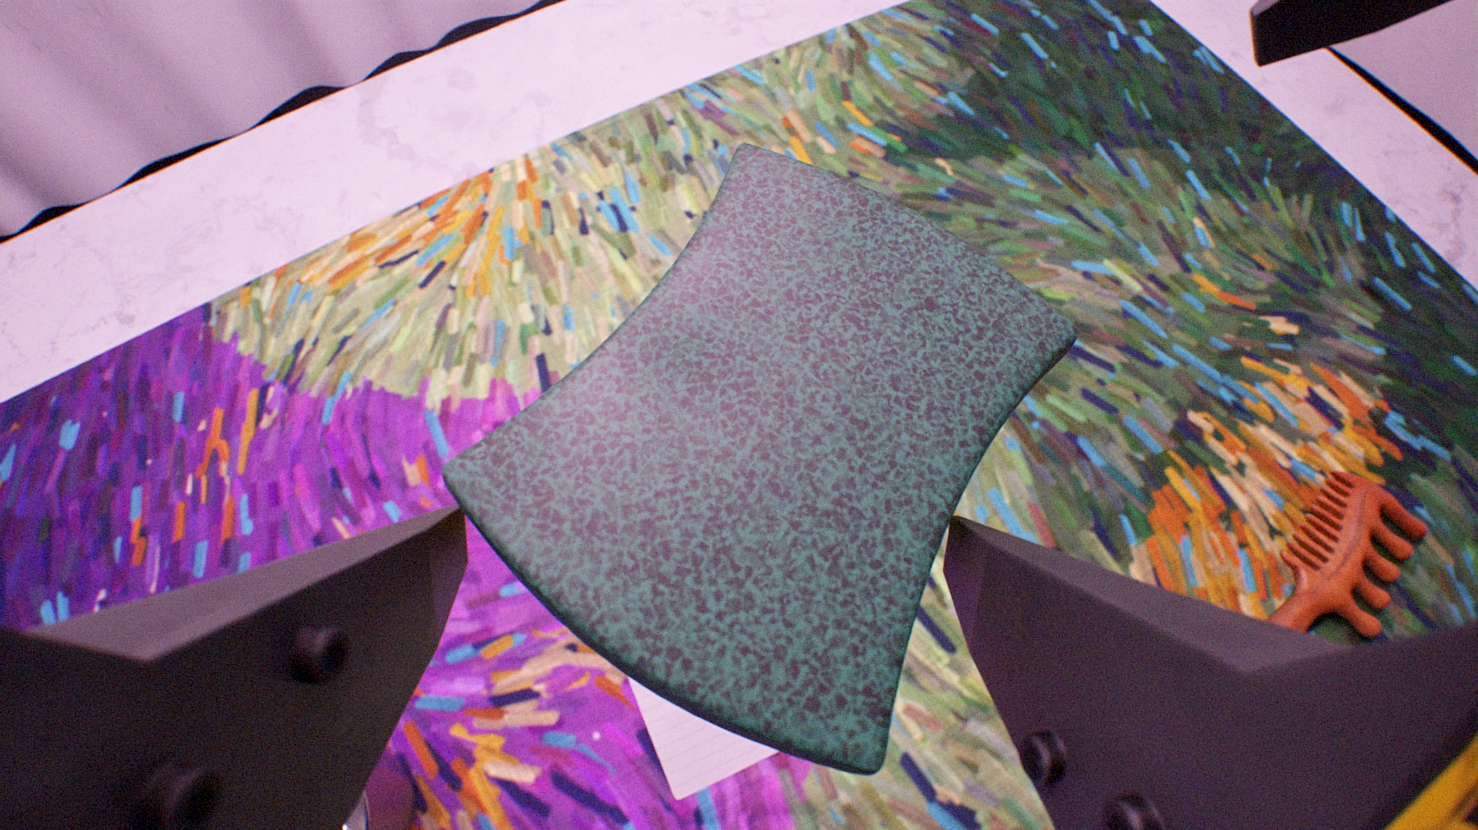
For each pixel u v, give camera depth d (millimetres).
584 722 365
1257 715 52
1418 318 469
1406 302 475
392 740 360
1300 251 493
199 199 517
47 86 448
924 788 351
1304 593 374
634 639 83
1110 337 462
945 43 581
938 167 522
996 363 107
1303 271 486
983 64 571
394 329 465
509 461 92
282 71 542
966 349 108
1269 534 405
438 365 454
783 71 565
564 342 460
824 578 89
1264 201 513
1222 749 55
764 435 97
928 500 96
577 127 541
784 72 565
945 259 116
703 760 357
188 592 62
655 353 101
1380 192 520
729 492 93
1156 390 446
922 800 349
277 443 431
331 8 511
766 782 353
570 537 88
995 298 113
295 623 64
